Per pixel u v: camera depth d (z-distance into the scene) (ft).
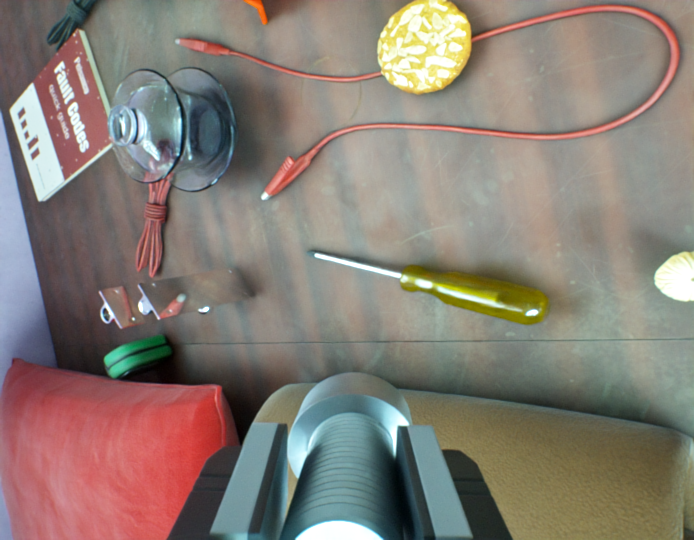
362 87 1.278
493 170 1.117
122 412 1.585
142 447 1.490
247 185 1.565
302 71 1.379
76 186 2.158
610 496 0.846
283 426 0.342
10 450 1.897
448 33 1.070
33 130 2.249
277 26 1.406
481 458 0.992
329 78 1.317
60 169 2.161
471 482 0.303
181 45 1.596
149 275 1.892
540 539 0.870
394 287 1.310
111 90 1.908
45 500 1.742
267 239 1.549
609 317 1.025
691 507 0.949
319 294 1.461
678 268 0.876
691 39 0.883
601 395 1.056
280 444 0.318
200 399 1.480
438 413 1.104
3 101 2.437
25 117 2.275
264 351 1.630
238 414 1.754
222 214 1.650
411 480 0.282
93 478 1.562
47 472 1.737
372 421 0.400
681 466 0.850
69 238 2.259
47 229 2.368
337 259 1.371
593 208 1.012
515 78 1.062
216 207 1.662
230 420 1.544
